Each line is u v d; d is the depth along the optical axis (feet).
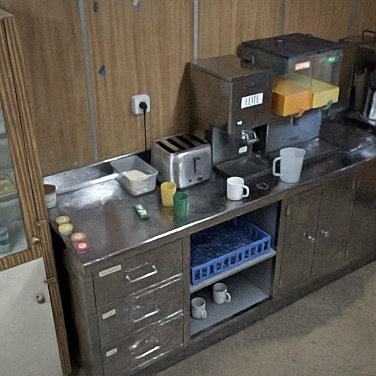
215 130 8.654
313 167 9.105
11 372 7.807
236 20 8.995
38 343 7.879
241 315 9.251
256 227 9.183
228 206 7.933
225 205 7.959
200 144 8.431
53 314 7.823
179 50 8.580
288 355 9.180
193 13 8.447
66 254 7.201
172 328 8.310
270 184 8.555
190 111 9.045
